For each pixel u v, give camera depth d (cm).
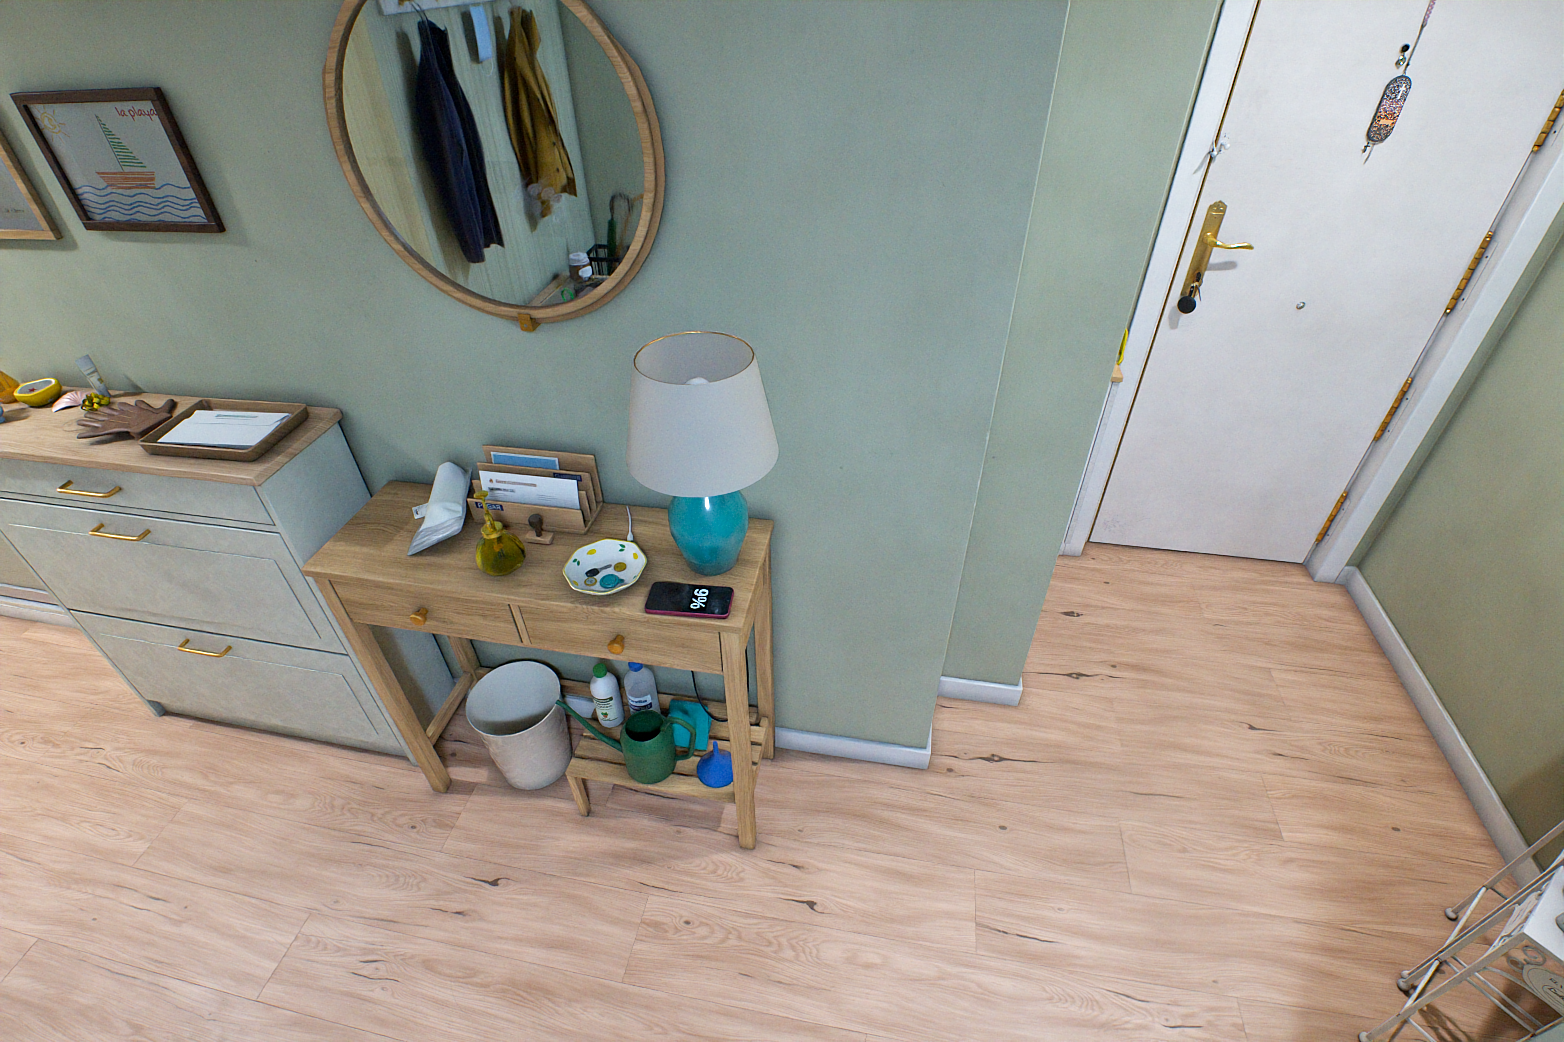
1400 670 211.7
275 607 160.0
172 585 162.8
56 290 147.7
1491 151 169.2
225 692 189.7
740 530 129.7
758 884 169.2
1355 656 218.9
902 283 115.1
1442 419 204.0
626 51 101.7
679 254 118.9
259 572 153.0
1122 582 246.5
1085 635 228.1
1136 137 117.7
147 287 142.9
